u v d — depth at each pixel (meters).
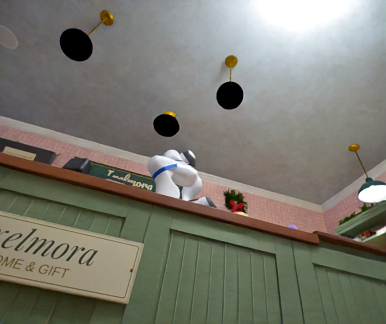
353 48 1.971
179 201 0.720
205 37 2.049
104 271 0.549
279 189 3.519
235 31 1.984
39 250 0.539
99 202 0.660
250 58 2.136
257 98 2.430
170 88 2.466
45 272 0.516
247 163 3.180
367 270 0.770
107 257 0.569
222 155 3.123
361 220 2.711
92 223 0.623
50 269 0.522
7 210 0.586
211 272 0.632
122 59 2.292
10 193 0.614
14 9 2.069
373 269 0.779
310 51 2.030
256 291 0.634
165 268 0.604
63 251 0.551
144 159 3.324
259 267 0.679
